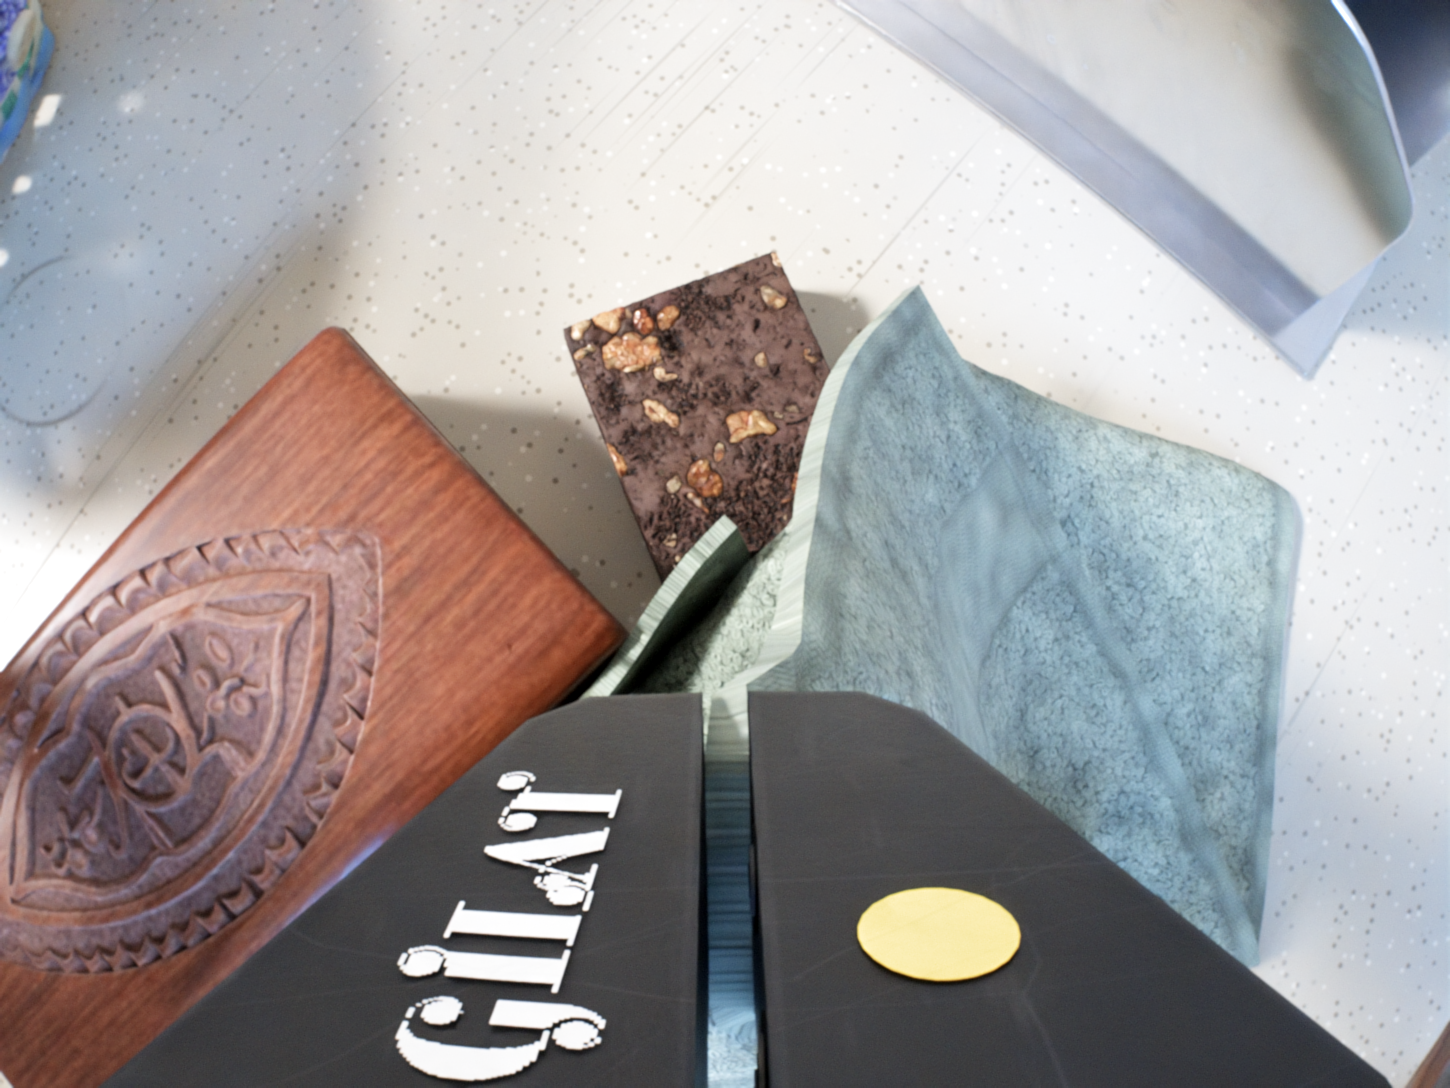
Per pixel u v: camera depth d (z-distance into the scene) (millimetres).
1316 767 290
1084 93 295
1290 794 289
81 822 228
